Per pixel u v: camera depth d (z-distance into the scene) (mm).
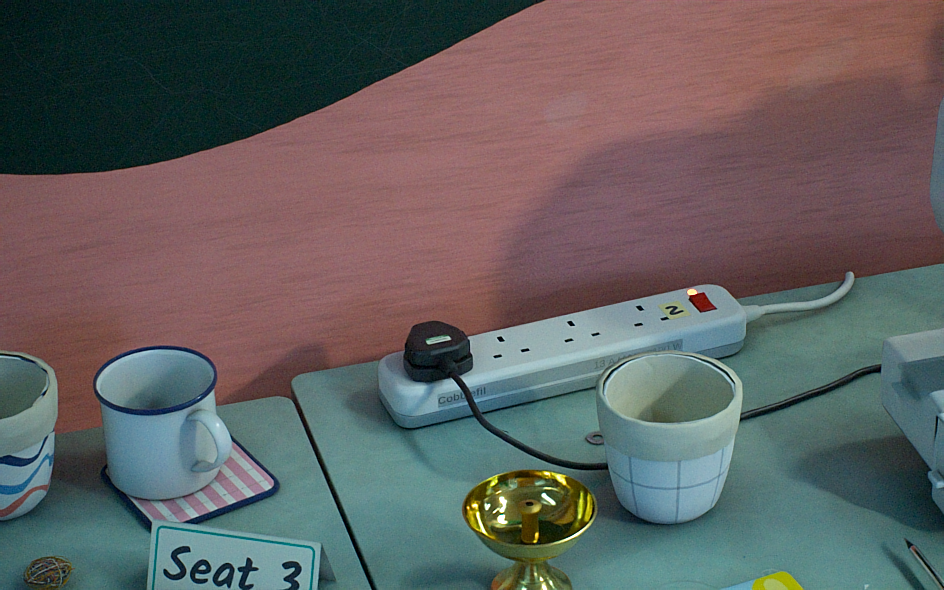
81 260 1936
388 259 2011
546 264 2054
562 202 2030
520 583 1726
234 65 1893
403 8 1909
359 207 1981
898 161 2100
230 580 1730
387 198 1984
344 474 1870
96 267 1942
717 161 2051
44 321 1952
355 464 1880
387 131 1955
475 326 2064
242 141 1925
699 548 1780
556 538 1726
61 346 1967
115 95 1878
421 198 1992
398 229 2000
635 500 1790
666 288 2098
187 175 1926
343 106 1934
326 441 1908
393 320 2039
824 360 1987
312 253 1989
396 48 1923
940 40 2055
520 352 1943
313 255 1990
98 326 1968
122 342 1980
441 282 2035
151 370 1873
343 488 1854
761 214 2088
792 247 2113
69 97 1869
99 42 1854
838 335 2018
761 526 1800
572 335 1963
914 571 1751
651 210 2057
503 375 1923
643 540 1790
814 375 1969
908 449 1878
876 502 1822
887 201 2117
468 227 2017
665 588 1742
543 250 2047
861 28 2028
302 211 1968
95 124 1885
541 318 2078
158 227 1941
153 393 1883
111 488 1862
